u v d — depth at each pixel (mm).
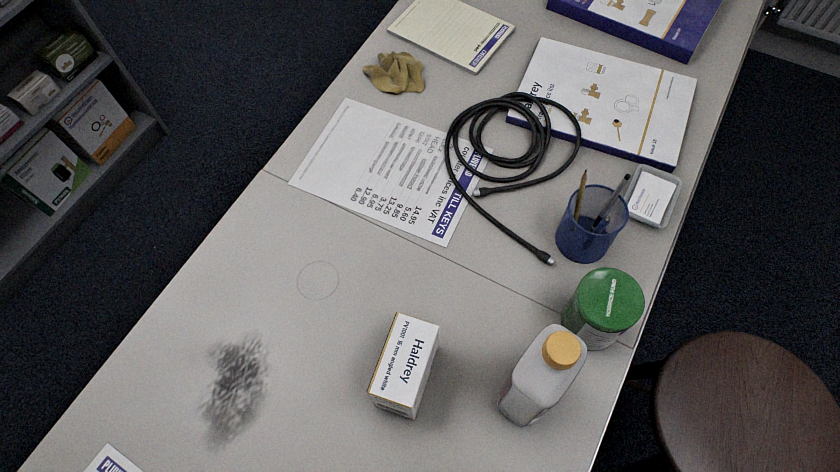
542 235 860
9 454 1627
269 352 784
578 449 714
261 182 920
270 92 2260
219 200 2022
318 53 2356
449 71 1025
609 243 786
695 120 957
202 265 851
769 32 2216
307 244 864
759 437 913
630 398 1656
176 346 792
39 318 1825
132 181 2071
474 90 1002
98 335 1792
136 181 2071
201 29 2442
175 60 2358
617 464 1572
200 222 1980
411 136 955
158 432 737
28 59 1777
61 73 1688
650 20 1029
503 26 1064
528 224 870
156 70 2334
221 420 742
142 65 2349
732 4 1088
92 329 1802
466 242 858
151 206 2017
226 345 791
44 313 1832
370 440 725
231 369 773
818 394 940
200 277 842
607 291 697
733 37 1047
